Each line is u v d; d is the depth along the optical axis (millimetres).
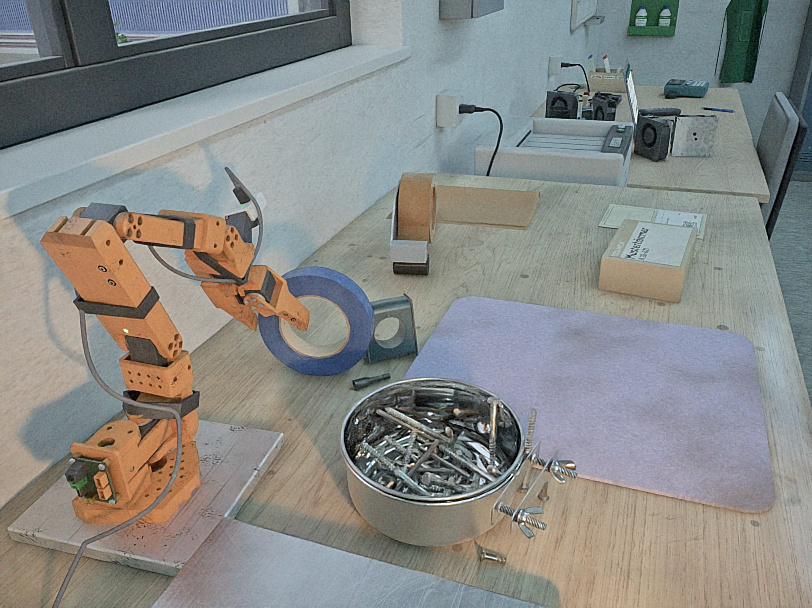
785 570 530
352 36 1400
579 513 590
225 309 744
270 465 657
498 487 536
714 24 4469
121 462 539
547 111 2587
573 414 708
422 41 1476
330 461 660
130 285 523
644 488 609
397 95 1383
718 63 4558
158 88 892
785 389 744
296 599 469
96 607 518
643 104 2877
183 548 548
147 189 741
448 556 552
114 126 772
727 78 4452
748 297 940
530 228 1195
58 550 569
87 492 551
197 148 811
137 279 530
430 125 1603
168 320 572
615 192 1358
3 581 542
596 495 609
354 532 578
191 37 957
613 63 4784
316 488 627
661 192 1350
